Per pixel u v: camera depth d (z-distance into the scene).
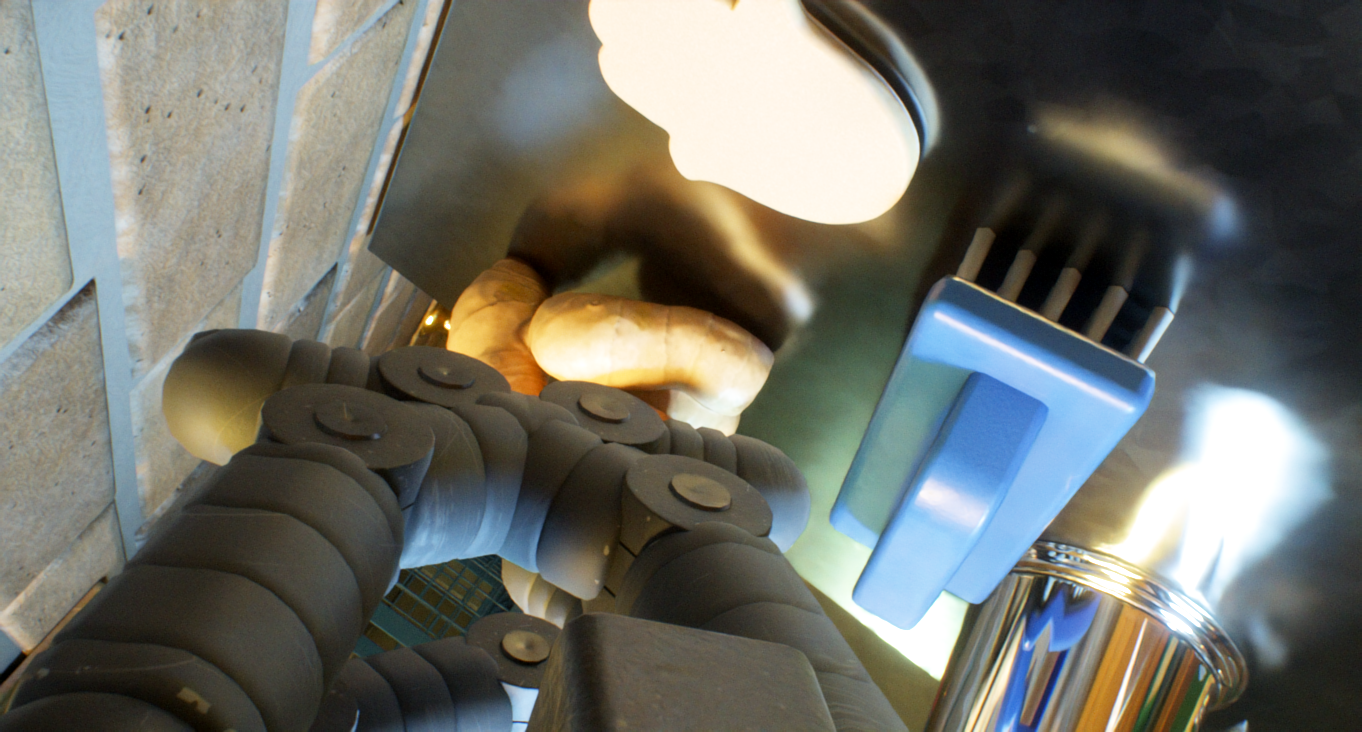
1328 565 0.370
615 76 0.349
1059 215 0.317
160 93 0.250
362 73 0.367
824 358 0.422
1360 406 0.316
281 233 0.413
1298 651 0.411
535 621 0.169
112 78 0.228
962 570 0.401
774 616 0.115
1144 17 0.263
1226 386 0.334
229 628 0.091
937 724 0.428
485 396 0.141
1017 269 0.328
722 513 0.133
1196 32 0.260
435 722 0.147
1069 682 0.411
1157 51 0.267
